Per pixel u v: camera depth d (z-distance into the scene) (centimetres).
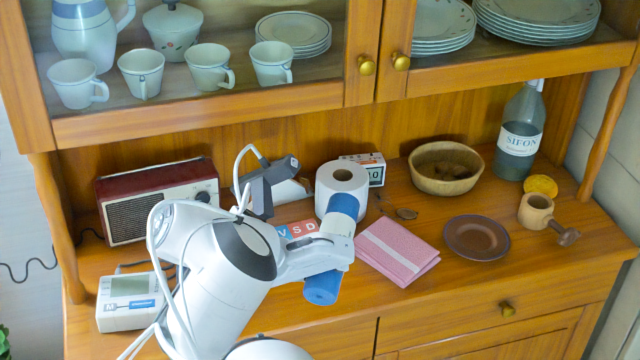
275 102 111.3
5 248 150.4
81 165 141.3
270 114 112.4
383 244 139.7
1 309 160.8
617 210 154.0
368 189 157.2
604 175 155.8
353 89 114.3
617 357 163.5
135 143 141.9
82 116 102.7
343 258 98.2
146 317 122.8
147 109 105.0
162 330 85.8
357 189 141.7
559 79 158.1
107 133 105.5
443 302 139.0
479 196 156.5
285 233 142.0
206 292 83.1
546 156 168.3
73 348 121.2
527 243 145.2
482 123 167.9
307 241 95.3
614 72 147.4
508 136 154.2
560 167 165.7
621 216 153.0
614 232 148.6
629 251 144.6
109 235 137.1
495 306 145.5
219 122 110.4
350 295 132.6
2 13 89.9
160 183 135.6
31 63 95.2
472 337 150.4
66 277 124.5
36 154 106.6
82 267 136.0
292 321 127.3
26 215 146.8
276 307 129.7
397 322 138.5
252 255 83.3
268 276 84.1
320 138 155.7
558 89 159.1
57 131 102.8
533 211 145.3
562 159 164.0
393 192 156.6
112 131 105.6
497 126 170.1
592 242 146.0
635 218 148.3
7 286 157.1
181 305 84.8
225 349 85.8
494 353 157.9
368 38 109.0
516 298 146.1
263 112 111.8
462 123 165.9
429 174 161.1
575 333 162.9
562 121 159.7
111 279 127.5
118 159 143.1
